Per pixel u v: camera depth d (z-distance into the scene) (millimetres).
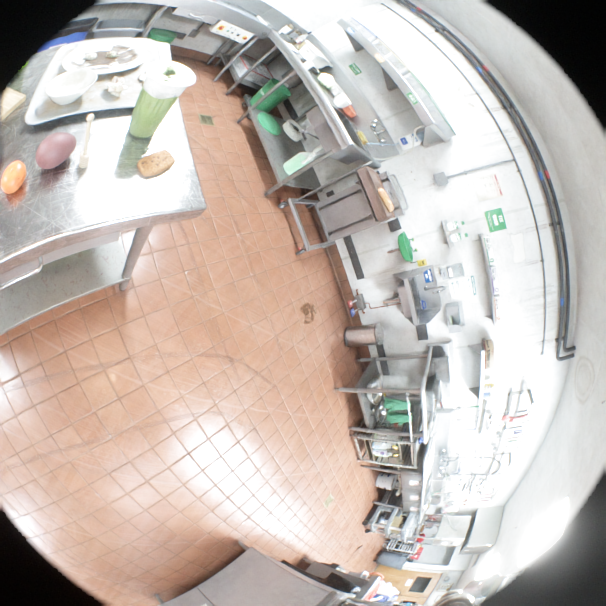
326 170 2119
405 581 1589
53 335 600
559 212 731
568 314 860
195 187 366
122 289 886
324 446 1855
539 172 751
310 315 2022
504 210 1188
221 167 1520
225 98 1640
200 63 1392
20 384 387
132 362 902
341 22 788
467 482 1965
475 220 1408
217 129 1526
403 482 1902
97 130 204
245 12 753
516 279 1287
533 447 1190
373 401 2048
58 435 478
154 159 289
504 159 994
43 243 160
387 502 2415
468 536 1547
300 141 2086
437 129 1049
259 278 1645
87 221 214
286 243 1949
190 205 355
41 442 378
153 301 1047
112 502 536
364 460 2188
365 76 1383
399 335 2250
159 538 600
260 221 1751
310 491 1596
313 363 1938
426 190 1604
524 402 1354
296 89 1860
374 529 2154
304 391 1789
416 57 955
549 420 1052
